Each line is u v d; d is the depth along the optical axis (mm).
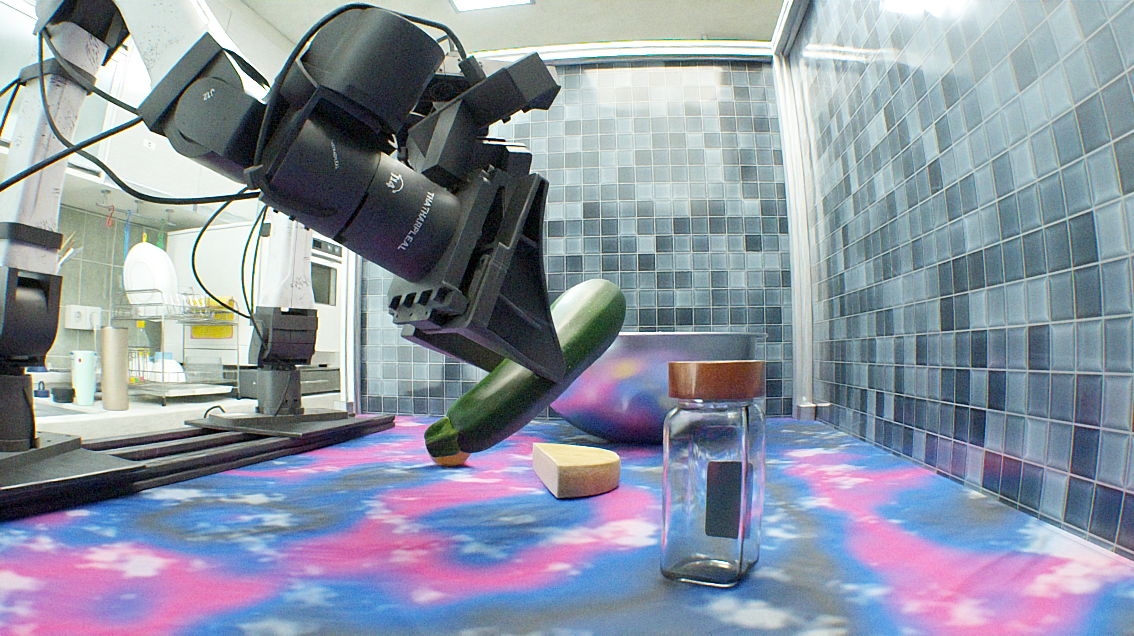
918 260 541
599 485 507
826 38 777
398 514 434
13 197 305
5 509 253
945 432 471
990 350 392
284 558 311
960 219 439
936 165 478
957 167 434
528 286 366
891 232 614
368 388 1150
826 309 910
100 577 222
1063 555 226
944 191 467
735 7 2185
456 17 2308
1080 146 250
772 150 1061
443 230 337
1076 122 249
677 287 1074
